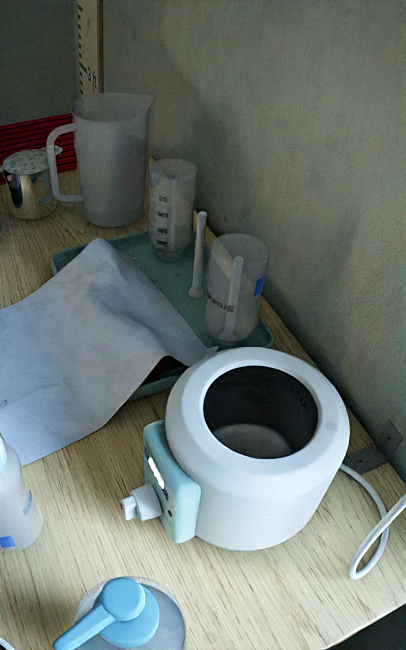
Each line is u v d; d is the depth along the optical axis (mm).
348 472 510
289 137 569
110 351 560
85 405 552
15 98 1336
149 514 416
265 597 423
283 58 533
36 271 701
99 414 541
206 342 621
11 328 625
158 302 658
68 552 441
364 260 512
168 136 885
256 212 684
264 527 391
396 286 478
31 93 1347
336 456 377
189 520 403
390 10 378
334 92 478
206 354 596
